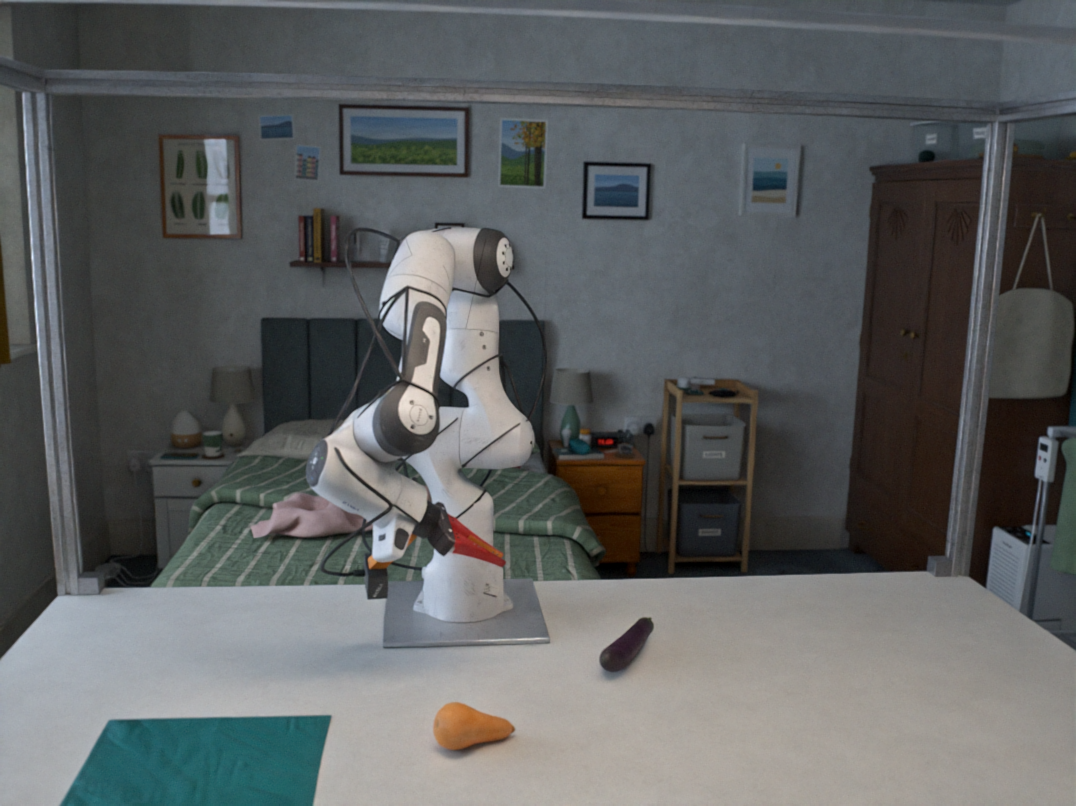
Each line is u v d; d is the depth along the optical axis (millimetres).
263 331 4470
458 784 1367
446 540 1561
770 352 4763
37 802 1290
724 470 4539
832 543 4961
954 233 3880
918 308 4168
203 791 1330
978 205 3698
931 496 4067
